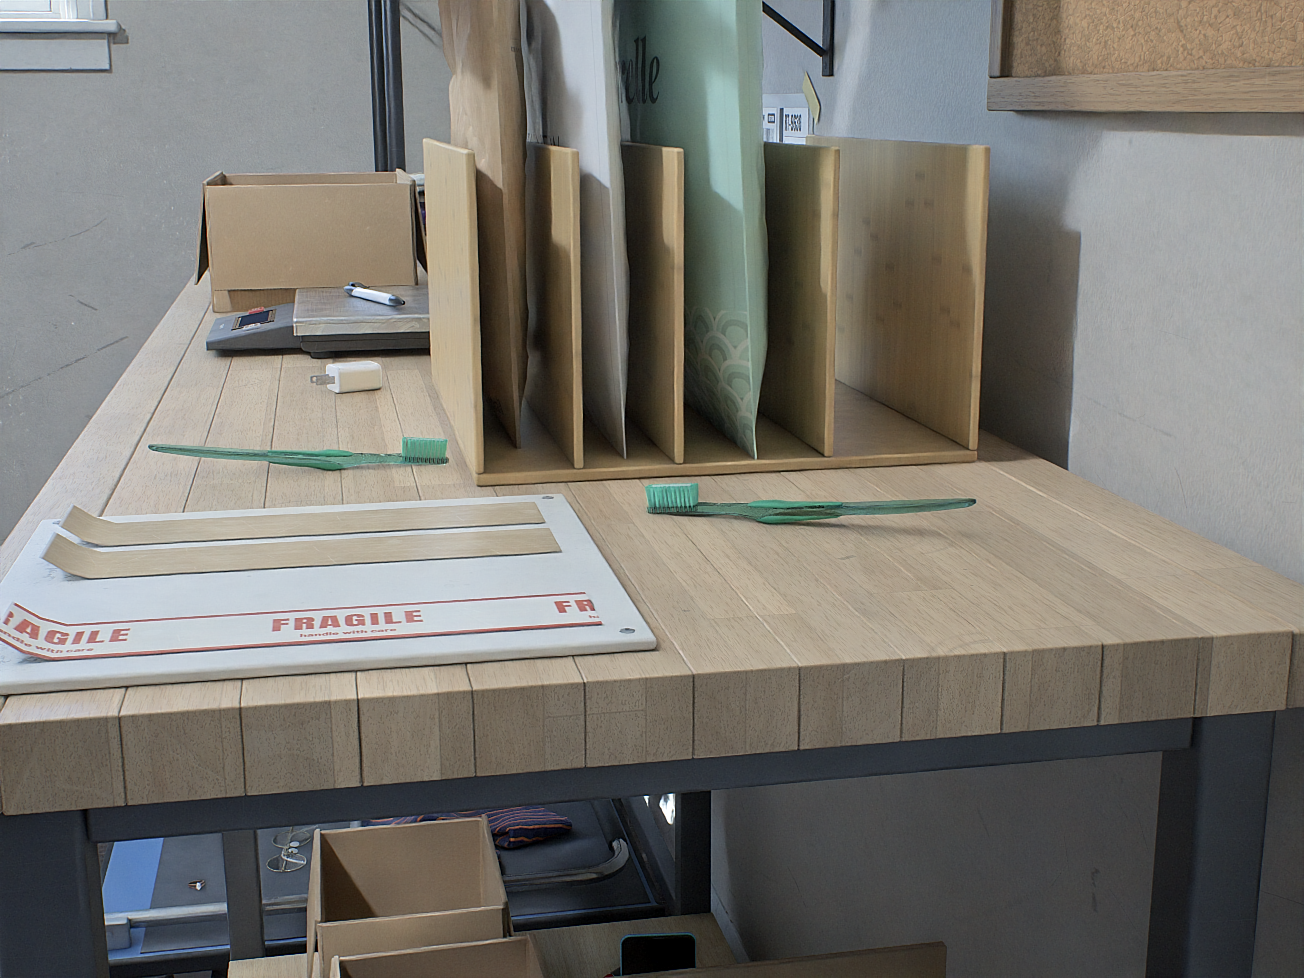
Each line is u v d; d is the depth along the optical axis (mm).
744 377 1018
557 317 1034
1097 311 1009
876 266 1201
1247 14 814
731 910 2075
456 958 1564
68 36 2800
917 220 1114
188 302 1920
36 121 2833
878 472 1020
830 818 1626
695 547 850
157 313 2948
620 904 2037
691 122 1013
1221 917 774
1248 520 854
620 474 1002
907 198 1131
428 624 704
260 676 659
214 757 632
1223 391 872
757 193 1006
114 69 2839
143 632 696
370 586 763
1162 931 796
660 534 876
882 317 1194
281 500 956
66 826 653
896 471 1023
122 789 628
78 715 620
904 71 1317
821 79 1532
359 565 798
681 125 1024
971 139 1189
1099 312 1007
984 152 1000
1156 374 941
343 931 1626
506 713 651
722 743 673
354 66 2915
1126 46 936
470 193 945
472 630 696
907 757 729
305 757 639
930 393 1107
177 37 2846
